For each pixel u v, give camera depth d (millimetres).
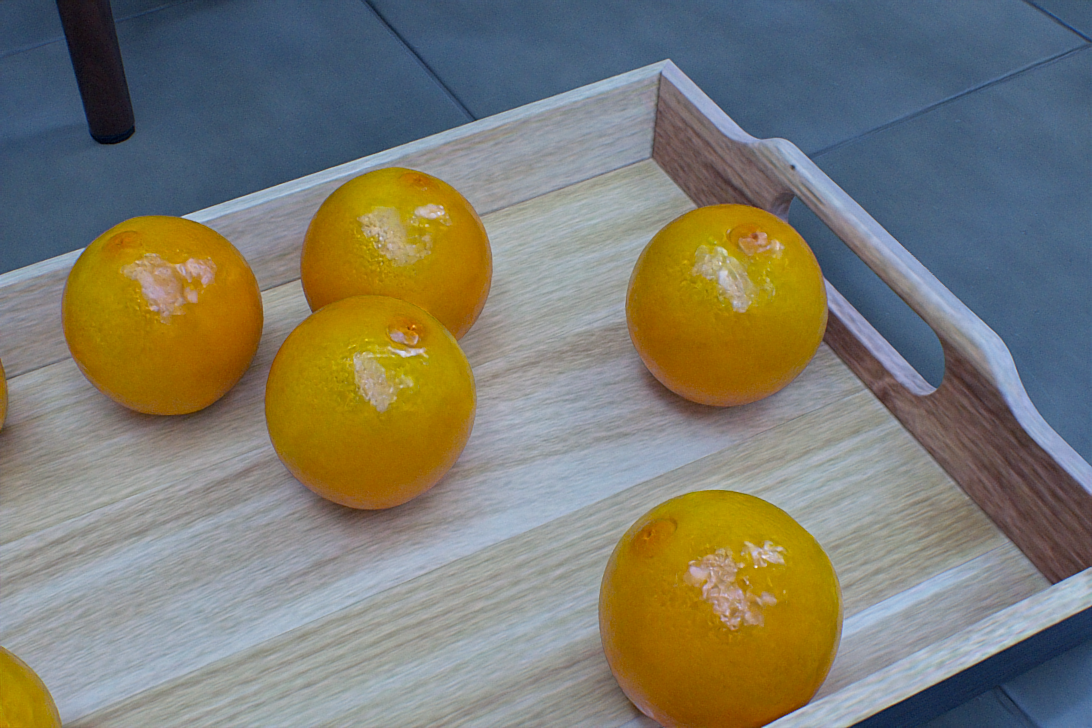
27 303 649
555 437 622
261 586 572
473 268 620
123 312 586
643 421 626
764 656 466
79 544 591
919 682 483
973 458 585
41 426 638
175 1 912
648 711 489
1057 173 755
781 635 467
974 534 576
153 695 539
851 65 832
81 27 766
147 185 778
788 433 618
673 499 504
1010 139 777
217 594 570
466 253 617
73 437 633
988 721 531
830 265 711
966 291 694
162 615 564
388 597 566
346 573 575
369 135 803
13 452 628
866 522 583
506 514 593
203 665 547
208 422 636
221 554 584
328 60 857
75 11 761
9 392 654
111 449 627
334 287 611
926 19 862
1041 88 809
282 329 676
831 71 828
